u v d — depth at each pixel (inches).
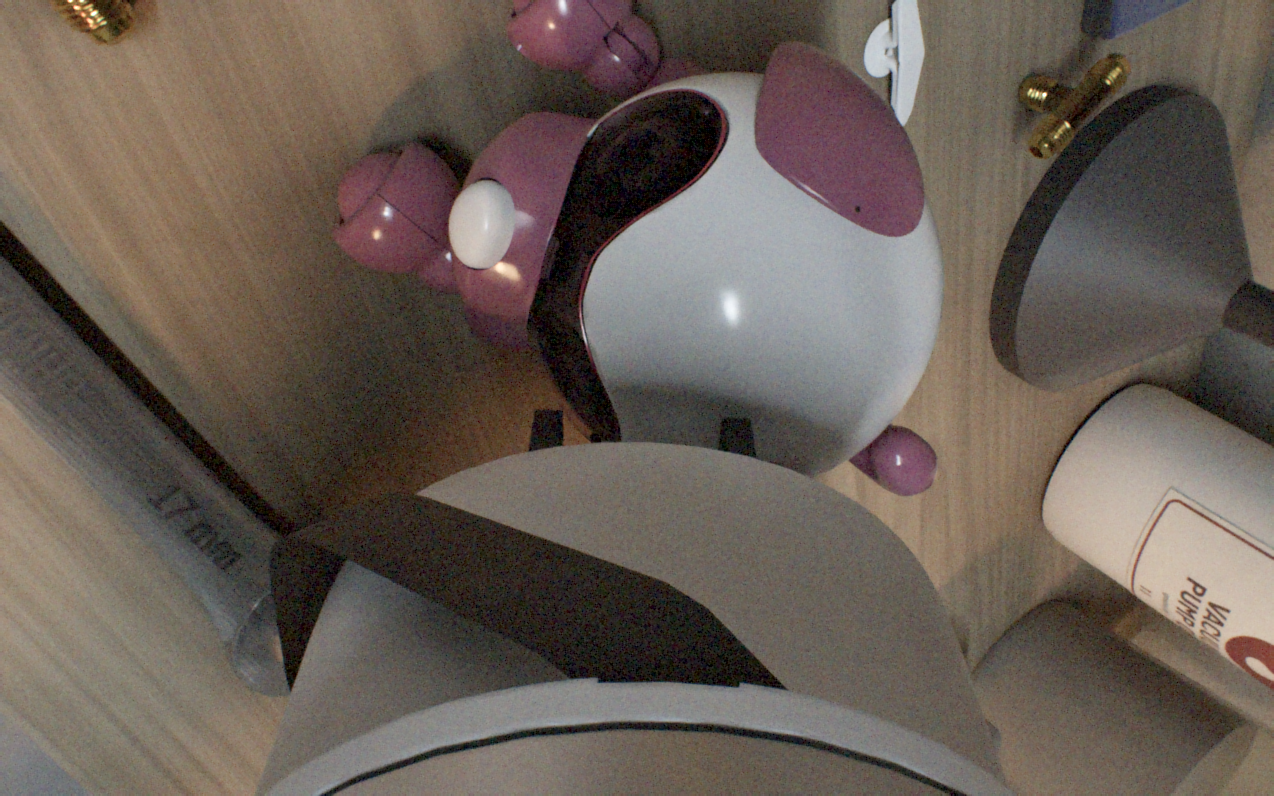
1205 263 14.89
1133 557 18.57
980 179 14.10
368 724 3.75
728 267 6.12
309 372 9.47
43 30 7.07
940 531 18.27
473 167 7.01
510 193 6.77
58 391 7.96
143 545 9.31
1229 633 17.54
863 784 2.91
